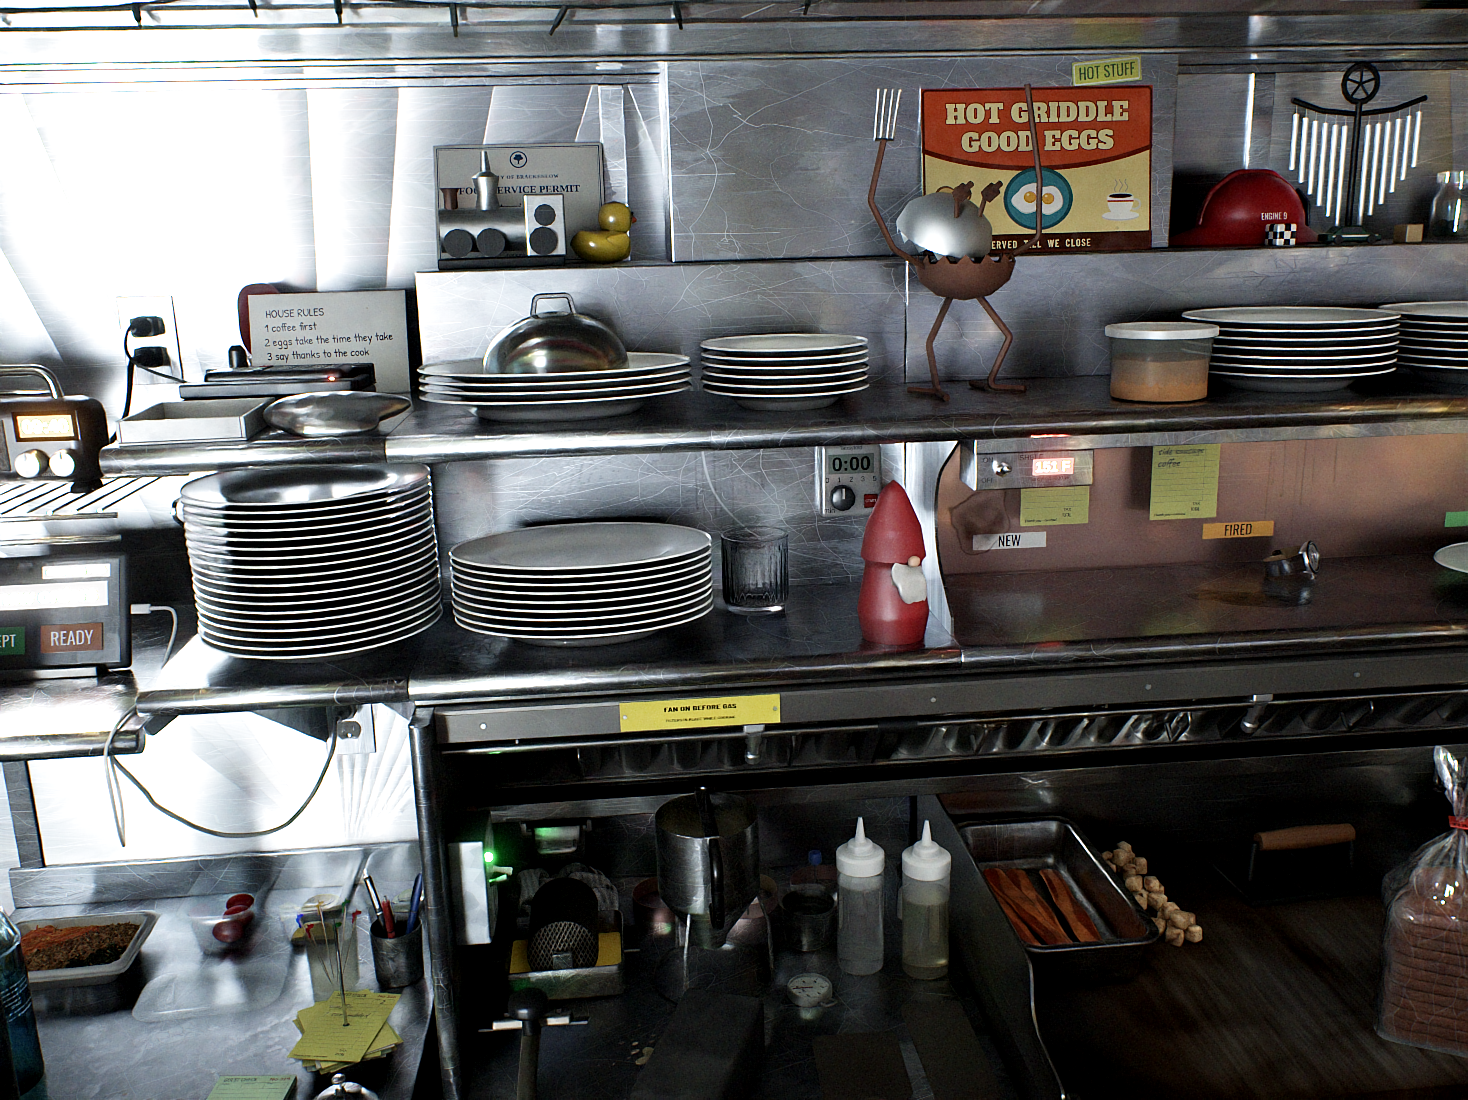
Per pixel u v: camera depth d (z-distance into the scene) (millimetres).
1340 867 1711
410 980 1625
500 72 1597
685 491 1572
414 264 1686
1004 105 1526
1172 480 1583
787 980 1615
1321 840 1682
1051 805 1775
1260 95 1730
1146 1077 1325
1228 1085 1310
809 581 1615
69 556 1484
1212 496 1593
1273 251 1568
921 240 1405
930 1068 1439
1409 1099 1302
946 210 1403
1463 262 1594
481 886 1387
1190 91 1726
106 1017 1576
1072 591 1554
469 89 1640
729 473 1572
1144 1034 1394
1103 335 1574
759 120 1507
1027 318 1559
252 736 1822
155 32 1190
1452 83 1756
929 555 1485
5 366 1337
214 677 1331
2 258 1636
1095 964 1474
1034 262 1544
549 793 1720
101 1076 1465
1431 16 1302
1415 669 1426
